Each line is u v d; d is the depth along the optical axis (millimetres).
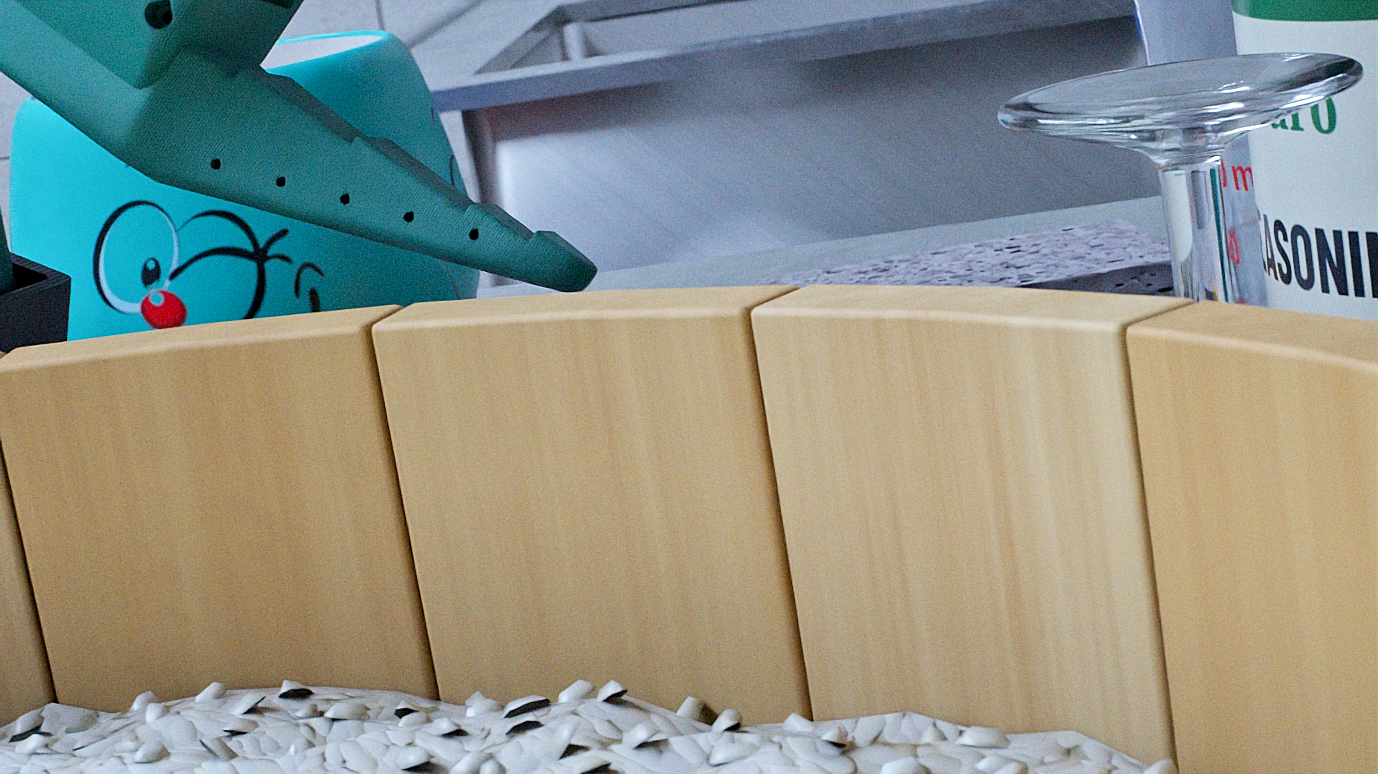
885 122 1686
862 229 1702
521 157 1708
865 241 971
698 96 1691
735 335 348
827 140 1692
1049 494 320
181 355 383
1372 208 466
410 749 349
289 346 378
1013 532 327
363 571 384
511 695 380
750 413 350
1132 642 317
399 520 380
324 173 426
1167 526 307
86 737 374
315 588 386
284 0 452
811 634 353
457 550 377
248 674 393
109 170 721
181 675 395
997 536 329
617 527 366
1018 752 324
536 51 1986
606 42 2122
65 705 397
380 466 379
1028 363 318
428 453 375
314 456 381
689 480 357
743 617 359
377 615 385
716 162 1700
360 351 375
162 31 416
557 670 376
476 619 379
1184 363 298
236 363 381
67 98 425
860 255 947
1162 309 311
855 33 1638
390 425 377
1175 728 315
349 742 354
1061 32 1666
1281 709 299
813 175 1697
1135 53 1667
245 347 380
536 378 365
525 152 1707
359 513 381
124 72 422
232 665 393
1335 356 278
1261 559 295
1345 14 460
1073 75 1672
